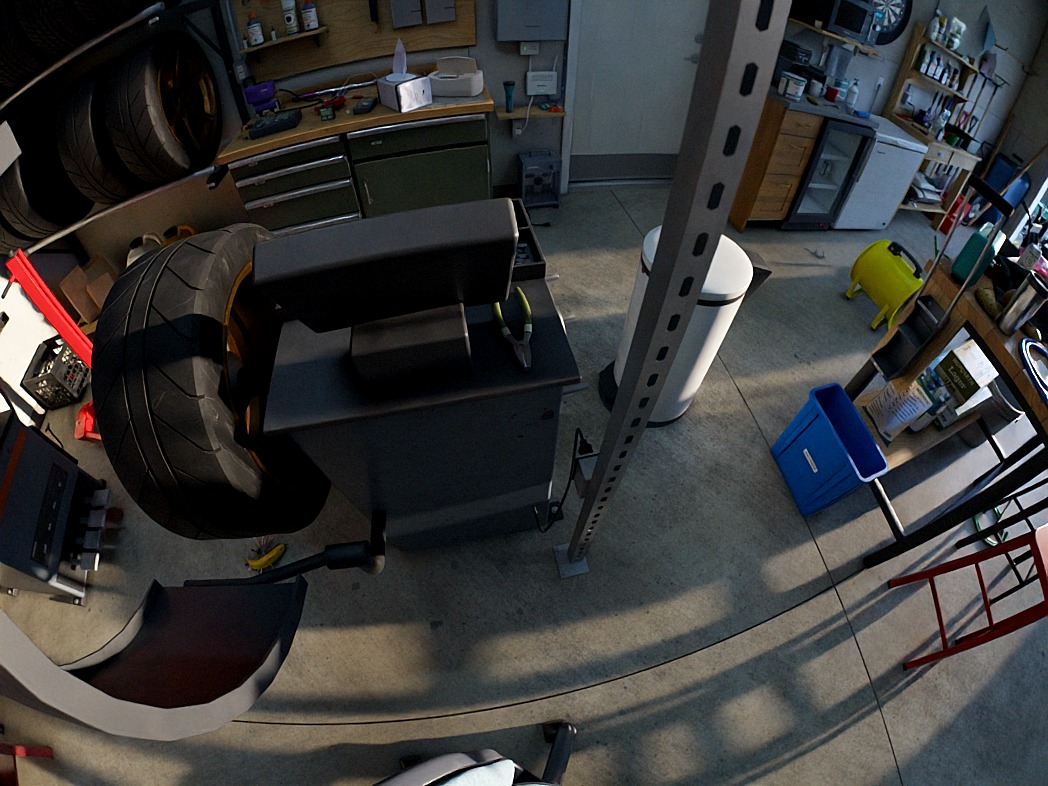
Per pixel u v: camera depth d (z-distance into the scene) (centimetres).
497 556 131.4
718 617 119.1
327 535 130.9
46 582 76.5
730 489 147.9
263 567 117.4
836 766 81.9
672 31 203.7
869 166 223.3
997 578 113.4
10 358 118.3
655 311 43.3
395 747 90.7
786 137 199.0
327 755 85.6
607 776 88.5
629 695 104.5
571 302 204.9
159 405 50.9
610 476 74.5
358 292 52.9
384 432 71.8
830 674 103.0
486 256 51.5
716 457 156.1
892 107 239.2
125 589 103.4
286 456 97.8
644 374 50.6
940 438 132.4
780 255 242.4
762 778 83.9
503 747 93.8
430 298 61.3
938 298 88.4
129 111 97.4
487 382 68.2
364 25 157.3
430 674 106.4
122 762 61.2
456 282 57.6
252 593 64.8
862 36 166.0
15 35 44.9
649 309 44.6
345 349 71.3
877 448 114.6
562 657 112.0
